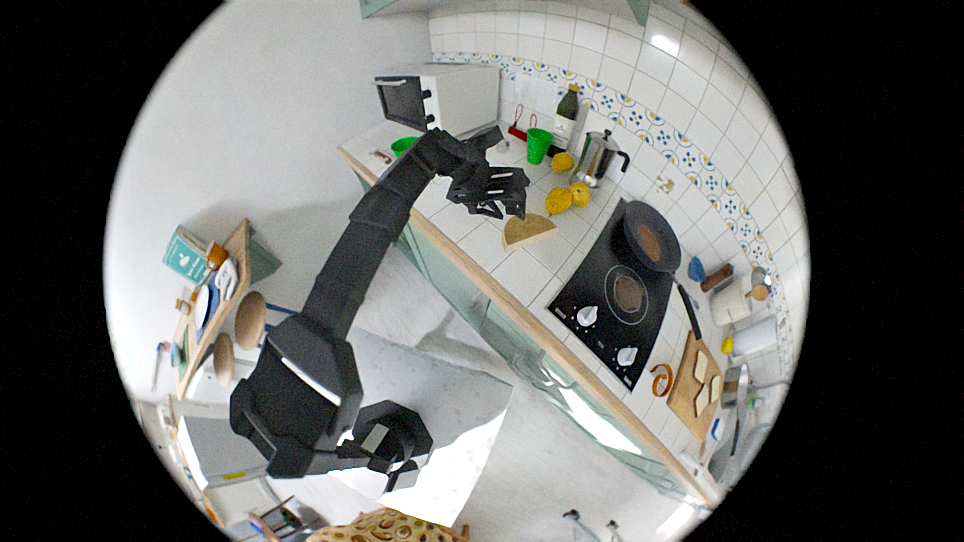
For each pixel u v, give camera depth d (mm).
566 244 425
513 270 403
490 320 658
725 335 234
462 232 451
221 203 422
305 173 696
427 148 198
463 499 278
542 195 497
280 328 119
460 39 478
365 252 151
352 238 158
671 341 289
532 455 821
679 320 307
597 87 339
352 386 112
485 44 449
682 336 287
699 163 219
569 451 794
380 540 241
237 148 364
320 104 523
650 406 234
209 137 224
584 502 536
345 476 297
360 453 213
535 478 732
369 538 234
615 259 395
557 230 444
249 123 343
